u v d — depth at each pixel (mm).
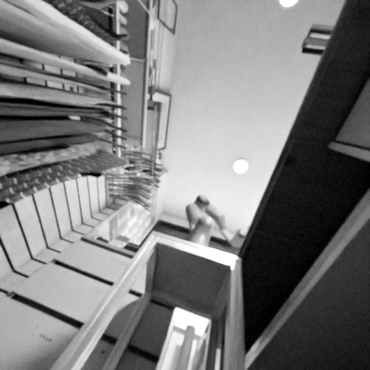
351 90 416
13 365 634
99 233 1406
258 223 625
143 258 614
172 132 2590
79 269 1021
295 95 2030
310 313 419
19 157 544
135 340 760
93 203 1475
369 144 337
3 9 377
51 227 1139
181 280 817
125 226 1896
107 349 718
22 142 515
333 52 399
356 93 416
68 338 728
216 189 2782
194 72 2201
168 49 2006
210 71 2152
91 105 703
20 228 965
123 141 1609
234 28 1929
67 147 719
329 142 470
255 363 566
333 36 406
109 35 664
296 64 1917
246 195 2691
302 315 428
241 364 391
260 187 2583
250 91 2129
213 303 825
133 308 874
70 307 831
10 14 394
